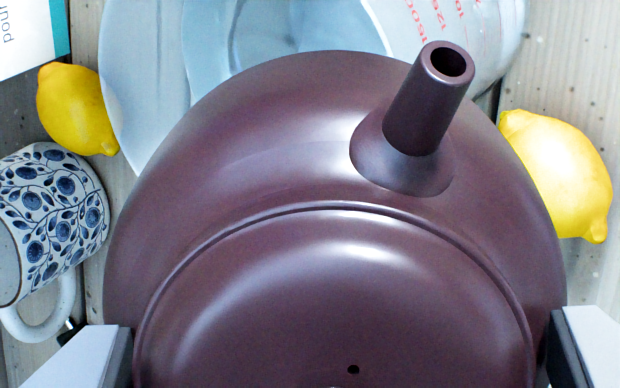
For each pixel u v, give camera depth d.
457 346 0.141
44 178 0.638
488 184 0.157
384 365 0.141
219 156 0.156
